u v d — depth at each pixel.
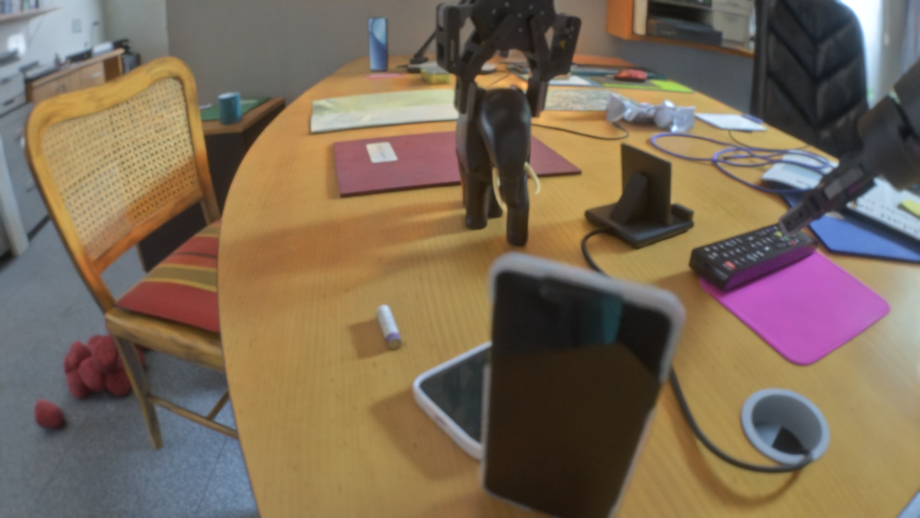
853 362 0.325
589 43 1.805
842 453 0.249
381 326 0.381
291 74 1.890
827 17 1.288
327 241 0.515
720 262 0.428
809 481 0.237
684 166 0.728
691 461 0.267
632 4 1.482
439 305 0.417
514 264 0.186
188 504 0.987
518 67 1.453
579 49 1.819
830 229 0.531
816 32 1.337
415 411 0.314
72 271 1.911
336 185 0.649
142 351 1.465
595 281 0.174
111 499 0.950
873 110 0.301
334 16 1.779
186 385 1.346
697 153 0.792
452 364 0.339
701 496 0.244
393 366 0.352
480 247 0.501
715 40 1.405
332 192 0.629
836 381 0.310
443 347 0.370
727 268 0.418
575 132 0.859
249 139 1.602
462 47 1.835
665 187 0.492
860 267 0.460
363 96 1.132
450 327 0.391
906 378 0.296
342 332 0.385
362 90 1.212
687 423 0.295
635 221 0.522
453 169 0.676
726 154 0.799
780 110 1.405
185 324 0.865
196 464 1.097
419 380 0.324
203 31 1.789
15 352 1.379
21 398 1.186
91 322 1.584
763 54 1.399
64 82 2.557
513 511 0.248
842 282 0.431
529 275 0.184
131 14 3.997
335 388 0.331
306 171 0.700
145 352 1.462
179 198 1.139
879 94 2.015
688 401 0.312
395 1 1.752
